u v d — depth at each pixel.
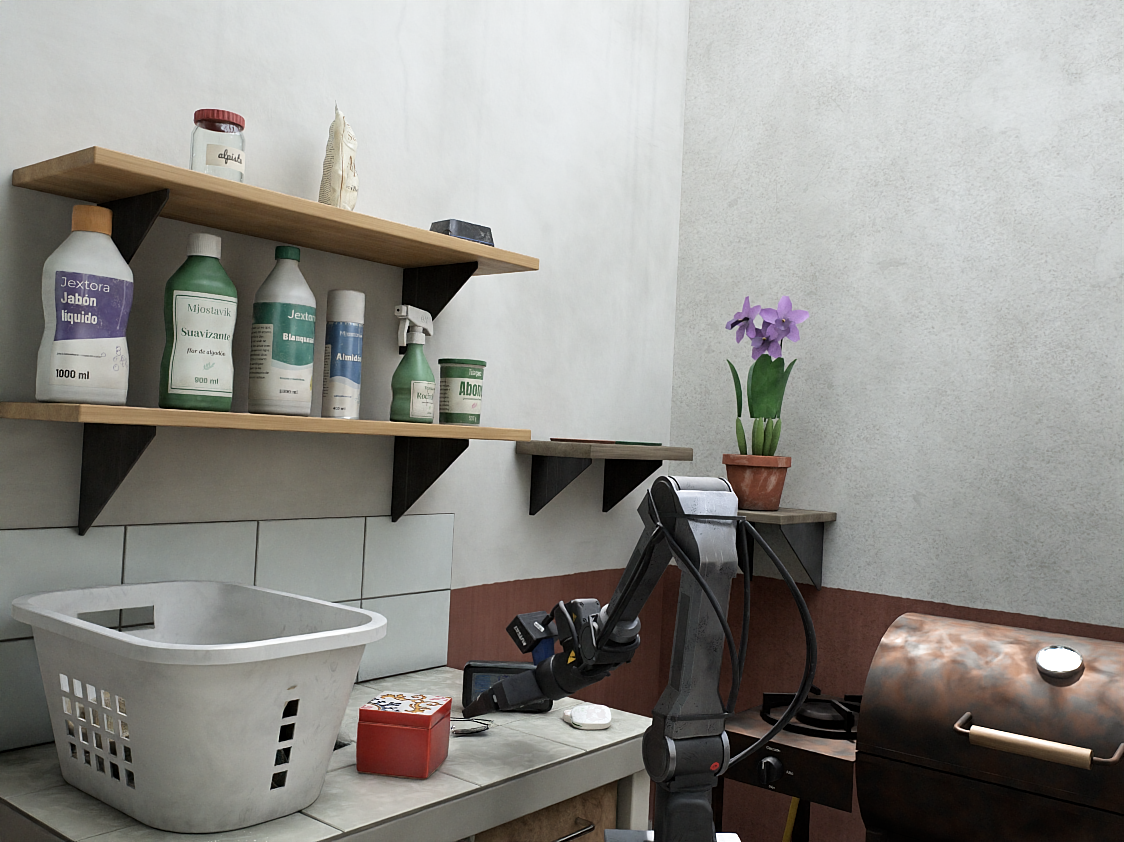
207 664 1.073
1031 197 2.095
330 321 1.665
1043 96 2.089
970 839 1.483
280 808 1.191
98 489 1.420
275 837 1.139
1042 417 2.061
